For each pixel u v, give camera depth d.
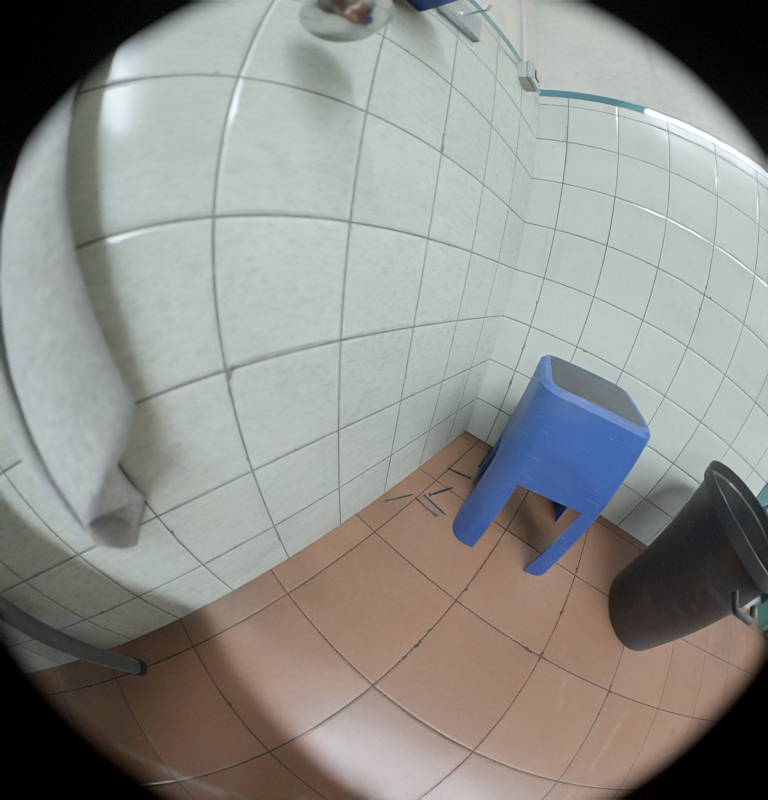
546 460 0.386
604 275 0.448
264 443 0.305
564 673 0.257
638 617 0.258
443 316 0.468
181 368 0.186
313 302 0.263
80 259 0.069
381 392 0.441
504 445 0.465
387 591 0.447
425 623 0.392
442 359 0.547
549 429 0.367
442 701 0.250
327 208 0.210
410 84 0.145
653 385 0.438
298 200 0.184
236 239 0.167
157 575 0.227
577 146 0.308
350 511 0.575
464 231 0.383
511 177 0.391
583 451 0.344
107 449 0.098
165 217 0.110
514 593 0.446
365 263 0.284
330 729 0.187
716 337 0.256
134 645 0.178
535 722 0.174
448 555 0.531
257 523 0.357
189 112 0.060
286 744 0.140
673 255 0.280
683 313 0.317
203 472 0.249
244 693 0.207
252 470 0.307
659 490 0.465
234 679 0.225
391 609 0.414
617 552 0.506
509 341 0.718
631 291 0.410
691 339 0.319
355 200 0.224
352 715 0.218
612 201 0.336
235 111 0.085
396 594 0.443
